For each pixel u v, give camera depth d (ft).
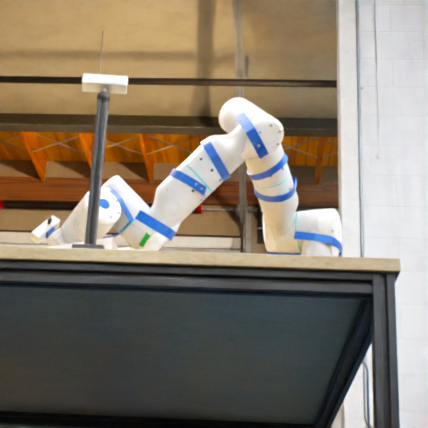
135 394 10.142
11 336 8.200
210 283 6.253
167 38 29.161
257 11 27.620
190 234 37.379
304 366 8.644
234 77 31.072
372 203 20.910
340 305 6.921
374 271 6.216
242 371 8.942
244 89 31.747
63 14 28.264
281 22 28.068
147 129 33.486
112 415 11.310
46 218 38.008
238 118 8.724
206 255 6.292
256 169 9.054
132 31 28.907
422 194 20.916
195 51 29.755
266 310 7.127
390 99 21.828
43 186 38.377
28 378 9.691
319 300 6.839
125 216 8.493
